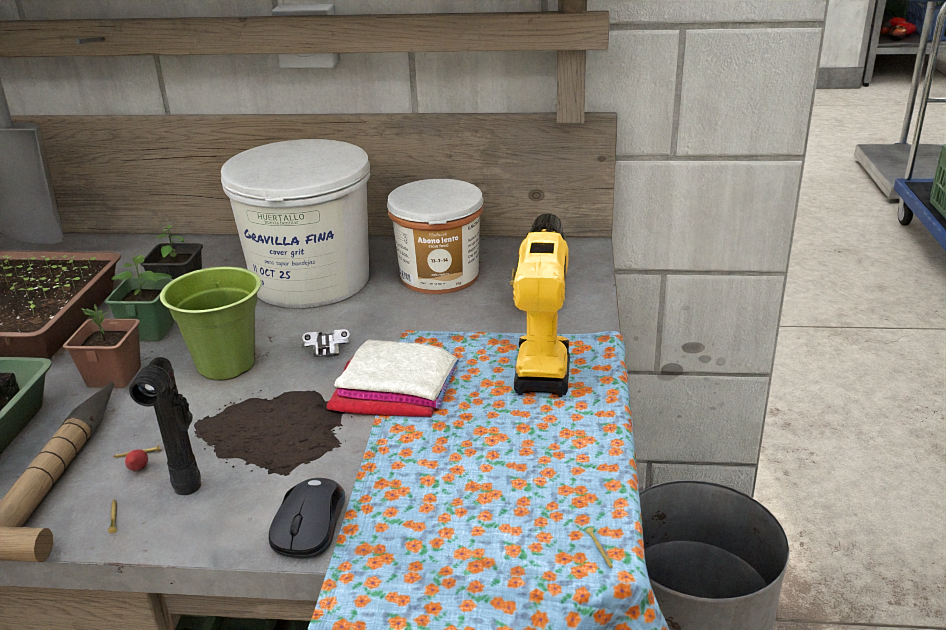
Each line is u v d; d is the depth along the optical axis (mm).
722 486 1504
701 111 1349
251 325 1097
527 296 944
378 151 1393
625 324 1542
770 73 1312
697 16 1284
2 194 1383
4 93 1303
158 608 931
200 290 1131
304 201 1168
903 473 2231
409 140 1380
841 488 2191
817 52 1293
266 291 1262
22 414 1021
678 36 1301
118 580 852
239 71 1385
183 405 877
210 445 994
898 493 2169
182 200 1466
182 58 1382
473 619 766
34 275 1281
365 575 814
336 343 1142
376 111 1396
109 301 1162
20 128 1305
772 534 1443
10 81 1428
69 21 1280
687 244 1458
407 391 1025
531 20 1219
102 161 1445
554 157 1372
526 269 949
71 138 1430
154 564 839
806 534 2060
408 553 838
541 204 1412
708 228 1441
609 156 1363
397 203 1253
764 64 1307
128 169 1448
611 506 882
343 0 1318
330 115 1380
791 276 3157
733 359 1556
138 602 912
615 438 973
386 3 1315
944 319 2867
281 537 835
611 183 1384
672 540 1578
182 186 1454
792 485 2207
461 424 1010
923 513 2106
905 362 2661
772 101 1332
